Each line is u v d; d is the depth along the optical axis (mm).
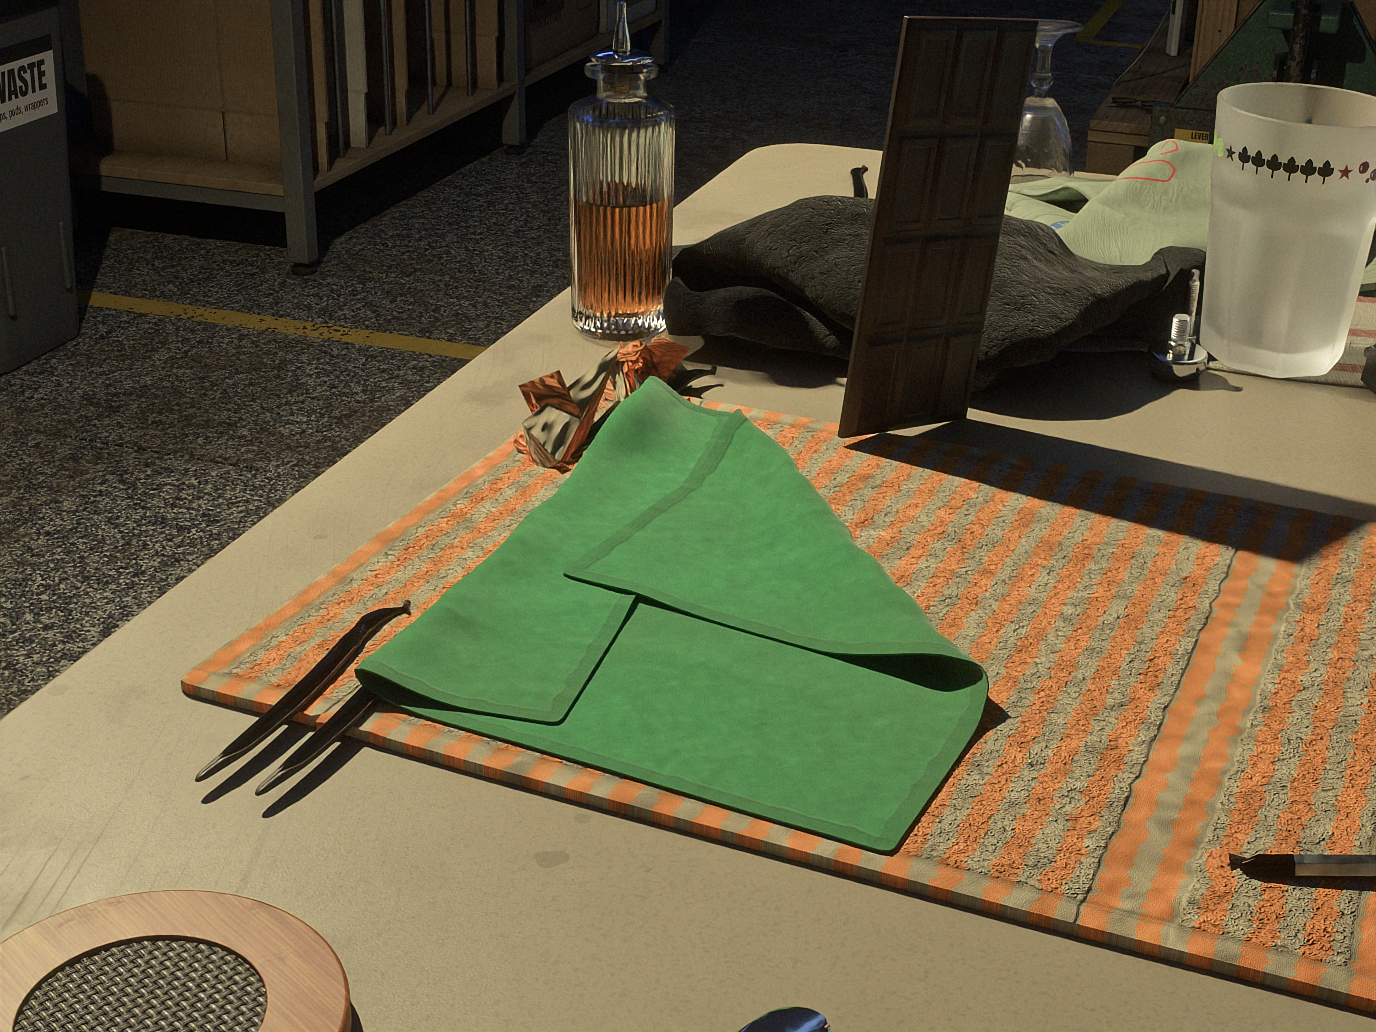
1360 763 572
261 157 3403
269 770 569
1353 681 617
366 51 3648
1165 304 891
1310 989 479
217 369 2928
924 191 754
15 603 2228
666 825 546
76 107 3570
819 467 767
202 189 3353
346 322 3129
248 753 578
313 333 3078
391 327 3109
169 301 3216
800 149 1246
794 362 888
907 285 769
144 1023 453
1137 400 851
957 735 581
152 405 2792
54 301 2971
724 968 489
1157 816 545
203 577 683
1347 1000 476
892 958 493
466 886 519
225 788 560
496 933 500
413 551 694
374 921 504
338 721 581
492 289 3290
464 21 3934
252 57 3327
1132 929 498
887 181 743
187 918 488
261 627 641
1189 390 863
